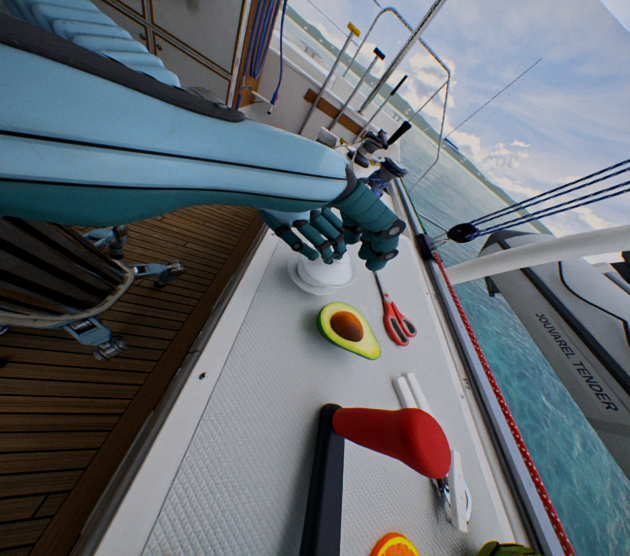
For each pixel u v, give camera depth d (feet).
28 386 1.883
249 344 0.689
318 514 0.468
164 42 3.339
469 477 0.814
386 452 0.438
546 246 1.797
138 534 0.387
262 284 0.858
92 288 1.688
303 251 0.605
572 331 2.687
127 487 0.445
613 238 1.572
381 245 0.307
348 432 0.531
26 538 1.495
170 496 0.428
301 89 4.845
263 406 0.605
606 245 1.595
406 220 2.579
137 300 2.701
